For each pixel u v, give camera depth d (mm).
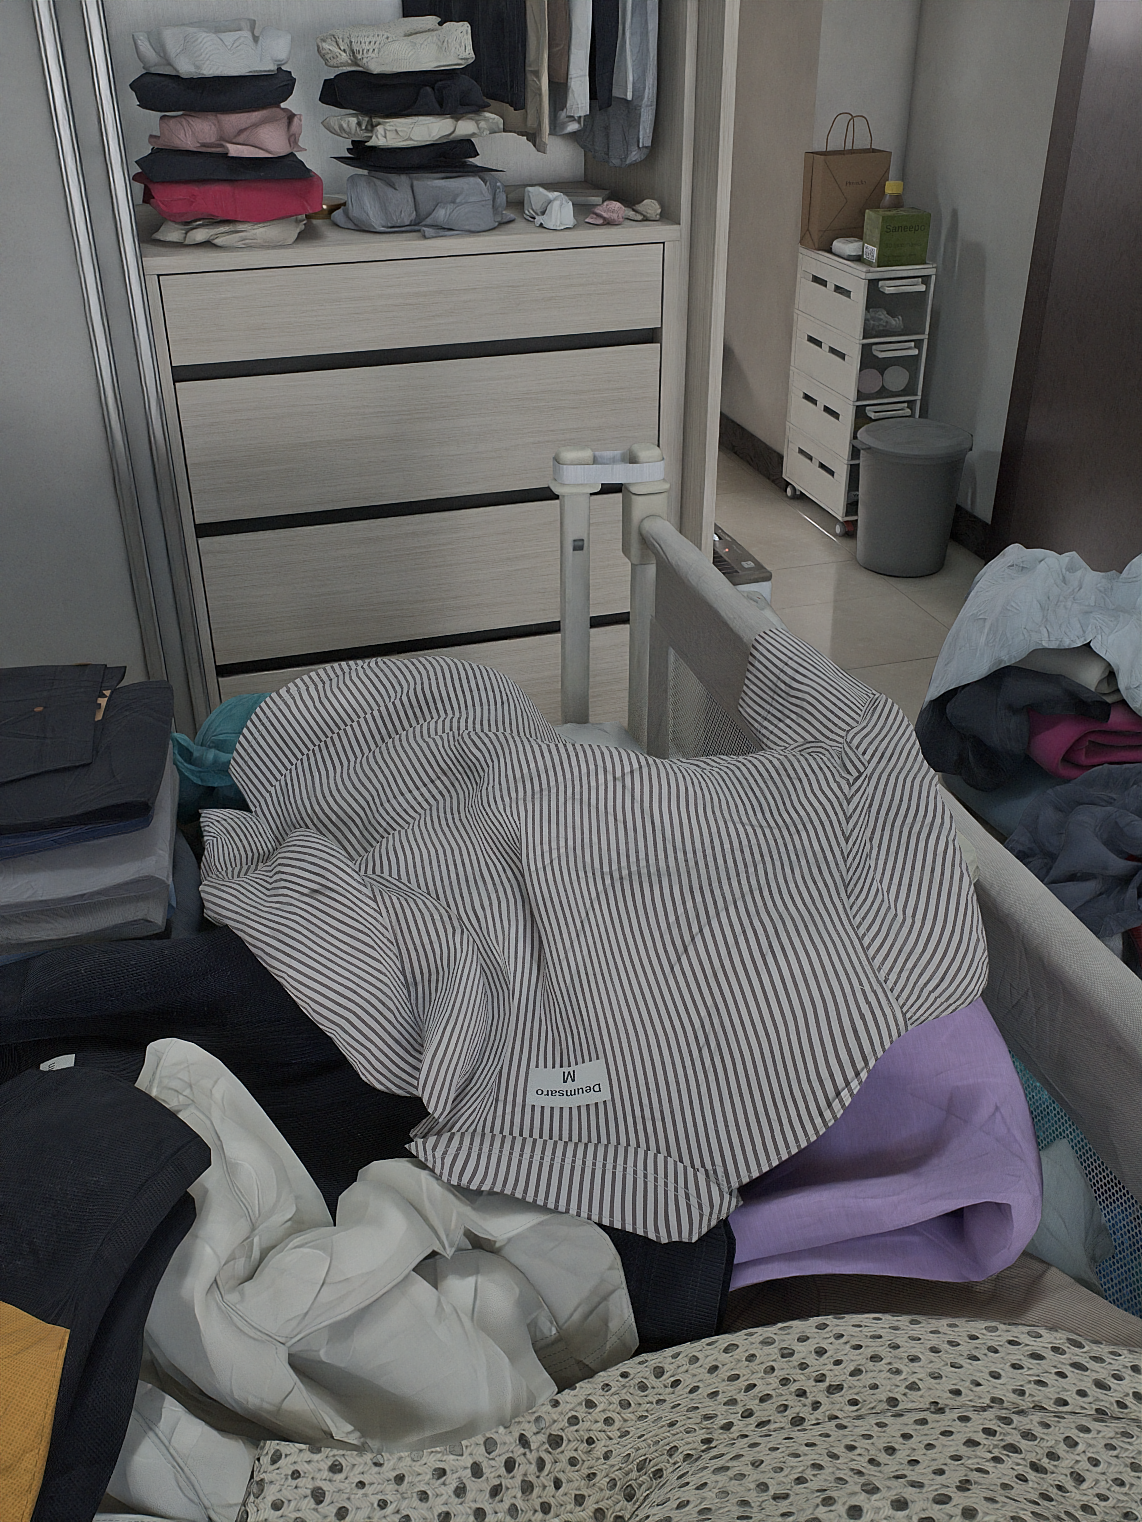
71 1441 653
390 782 1049
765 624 1258
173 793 1107
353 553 2378
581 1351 801
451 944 862
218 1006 959
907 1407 676
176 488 2185
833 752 1018
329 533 2349
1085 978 838
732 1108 803
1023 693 2365
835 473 3868
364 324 2200
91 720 1070
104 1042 926
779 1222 779
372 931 866
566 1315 802
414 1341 718
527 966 893
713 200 2167
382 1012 849
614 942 867
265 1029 944
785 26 3819
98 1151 736
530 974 891
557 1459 695
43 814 971
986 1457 628
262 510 2298
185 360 2151
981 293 3603
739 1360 731
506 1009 863
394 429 2295
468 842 951
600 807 932
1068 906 1794
